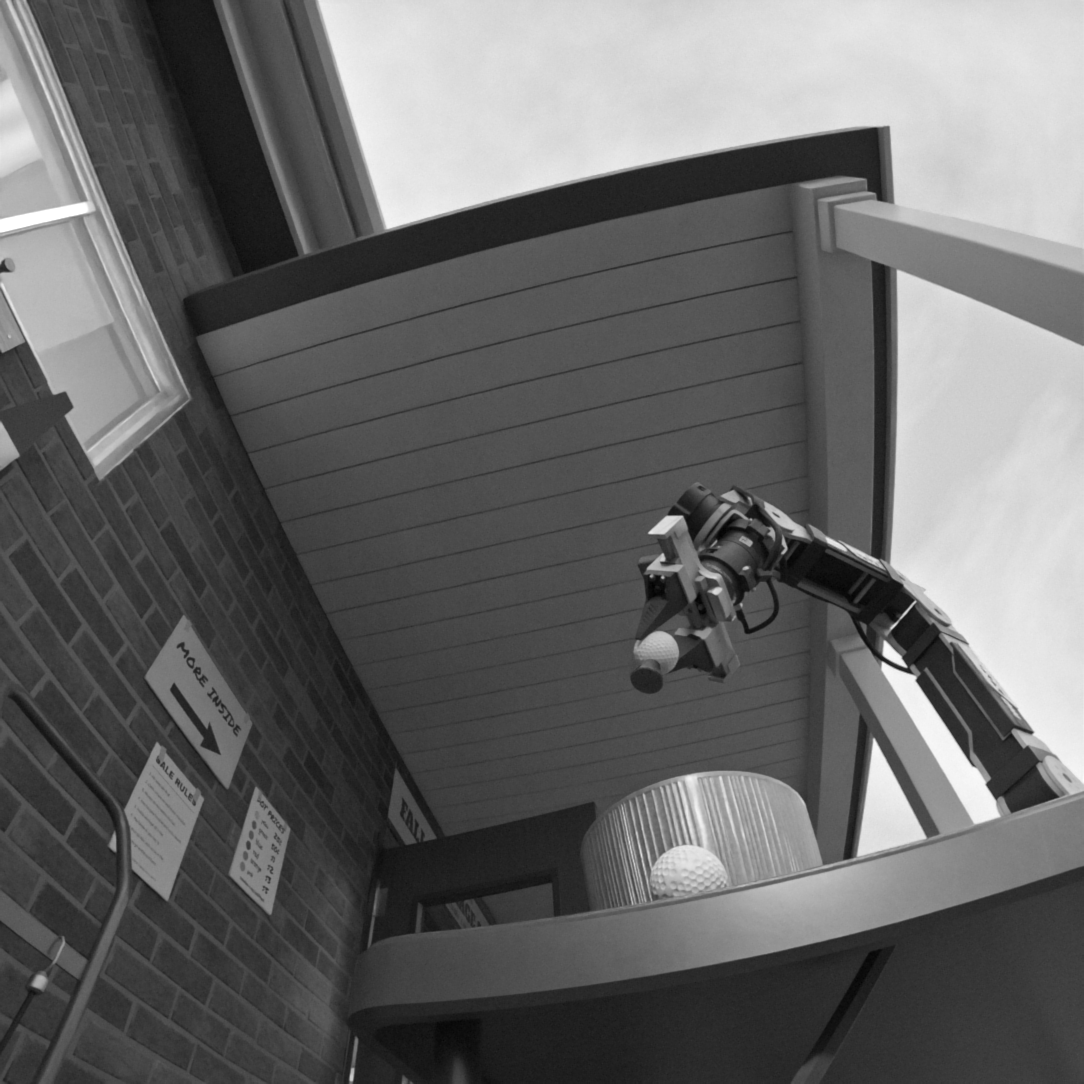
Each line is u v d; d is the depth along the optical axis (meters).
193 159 2.067
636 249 1.849
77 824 1.103
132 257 1.662
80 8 1.493
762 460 2.206
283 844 1.796
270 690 1.963
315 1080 1.564
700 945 0.238
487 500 2.255
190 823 1.430
